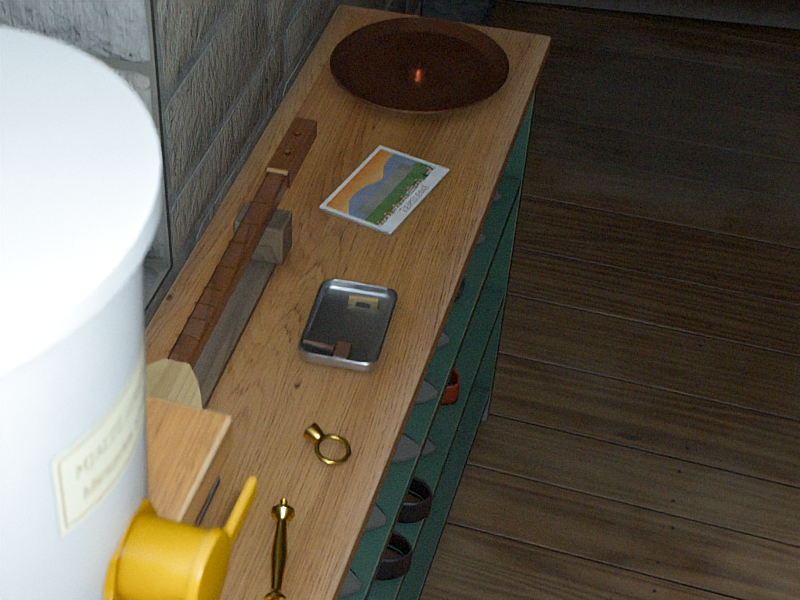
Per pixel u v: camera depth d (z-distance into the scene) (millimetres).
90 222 630
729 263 2734
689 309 2653
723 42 3271
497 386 2557
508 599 2233
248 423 1480
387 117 1838
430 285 1604
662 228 2823
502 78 1852
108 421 693
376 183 1737
